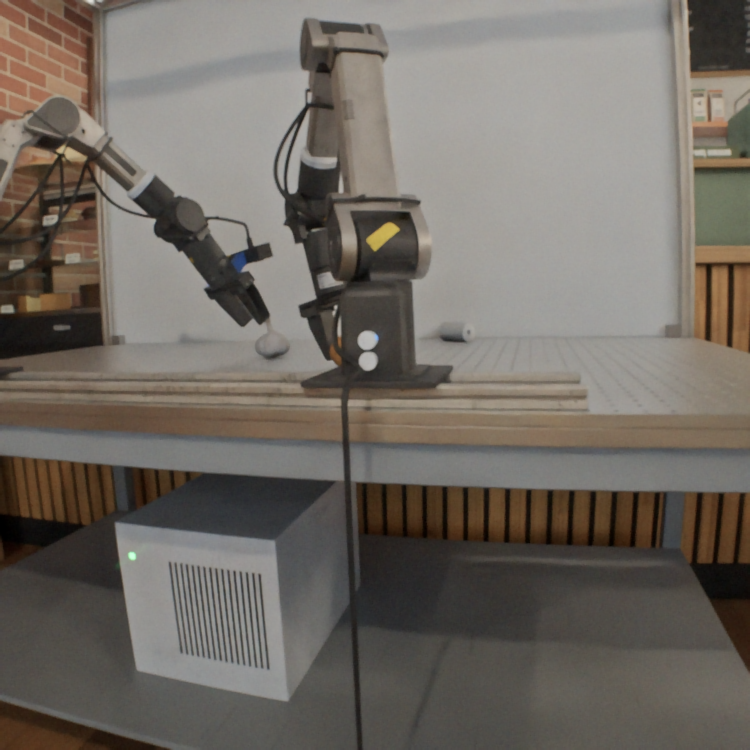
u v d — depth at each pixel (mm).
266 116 1472
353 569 519
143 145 1575
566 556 1296
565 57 1267
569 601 1096
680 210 1224
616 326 1317
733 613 1389
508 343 1225
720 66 3195
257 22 1446
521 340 1291
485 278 1382
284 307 1523
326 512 1012
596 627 996
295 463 589
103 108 1573
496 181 1347
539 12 1268
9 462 1942
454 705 817
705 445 476
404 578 1236
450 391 541
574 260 1324
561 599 1106
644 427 487
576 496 1513
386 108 607
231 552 825
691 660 870
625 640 947
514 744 727
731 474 482
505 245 1360
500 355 994
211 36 1483
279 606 817
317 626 962
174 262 1592
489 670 897
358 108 597
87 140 845
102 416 634
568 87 1275
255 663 841
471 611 1086
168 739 750
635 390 603
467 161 1358
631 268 1292
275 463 594
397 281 572
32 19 2271
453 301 1409
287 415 572
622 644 936
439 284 1412
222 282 1012
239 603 834
